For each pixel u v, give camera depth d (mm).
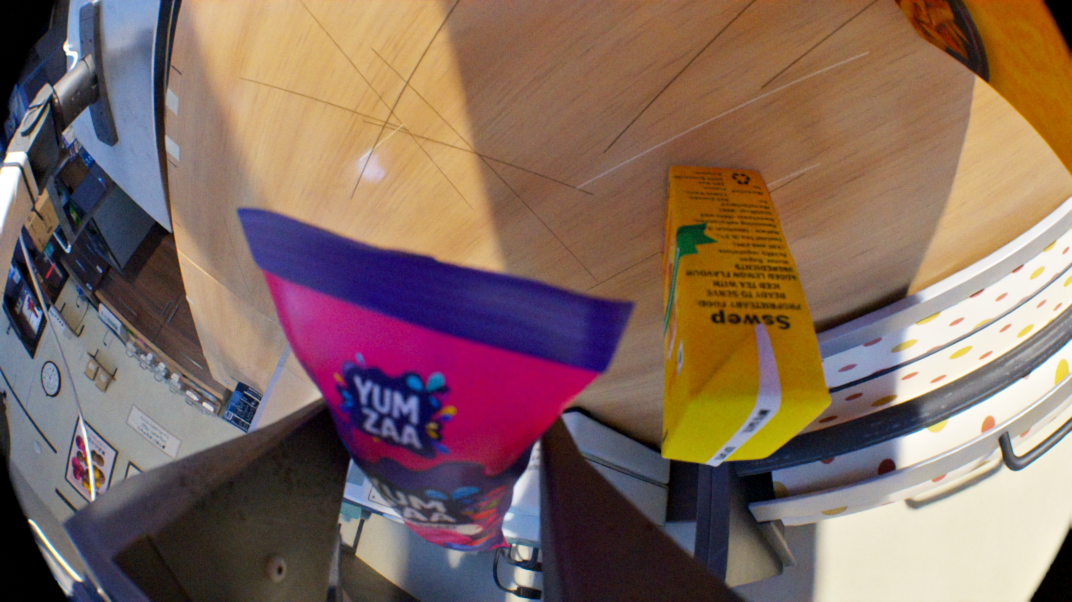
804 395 78
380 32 119
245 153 175
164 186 259
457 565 606
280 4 105
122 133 193
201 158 180
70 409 914
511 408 53
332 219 211
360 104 147
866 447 169
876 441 163
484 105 142
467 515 82
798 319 94
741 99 120
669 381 123
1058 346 59
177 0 119
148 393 1616
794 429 90
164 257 1699
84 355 1180
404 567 710
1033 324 92
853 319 197
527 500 315
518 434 56
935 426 143
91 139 194
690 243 118
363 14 113
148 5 96
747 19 96
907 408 152
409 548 742
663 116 133
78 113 115
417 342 52
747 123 127
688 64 115
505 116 145
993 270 113
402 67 132
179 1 122
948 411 129
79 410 141
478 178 172
